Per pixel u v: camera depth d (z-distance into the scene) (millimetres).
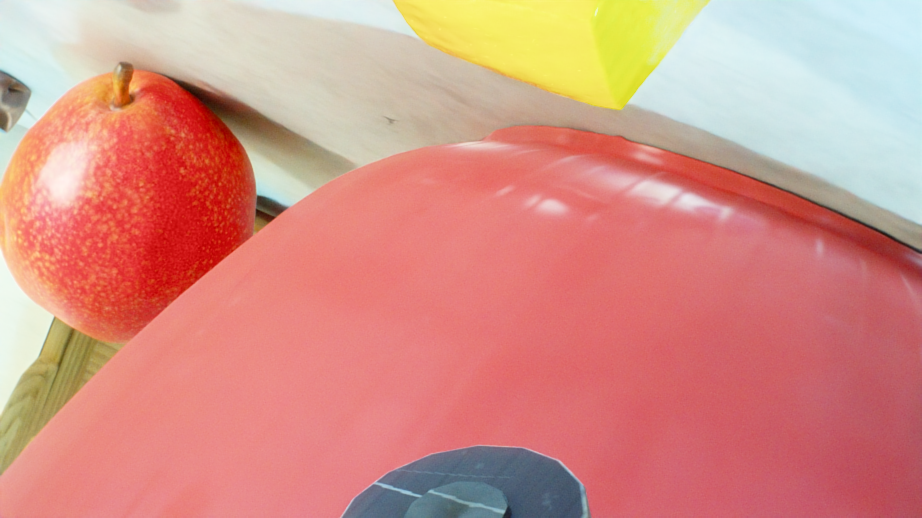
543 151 298
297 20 324
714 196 281
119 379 292
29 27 461
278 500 243
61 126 427
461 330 255
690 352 248
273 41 350
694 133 280
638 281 257
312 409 253
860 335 256
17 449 582
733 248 265
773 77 235
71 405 304
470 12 189
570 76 194
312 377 258
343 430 248
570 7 181
